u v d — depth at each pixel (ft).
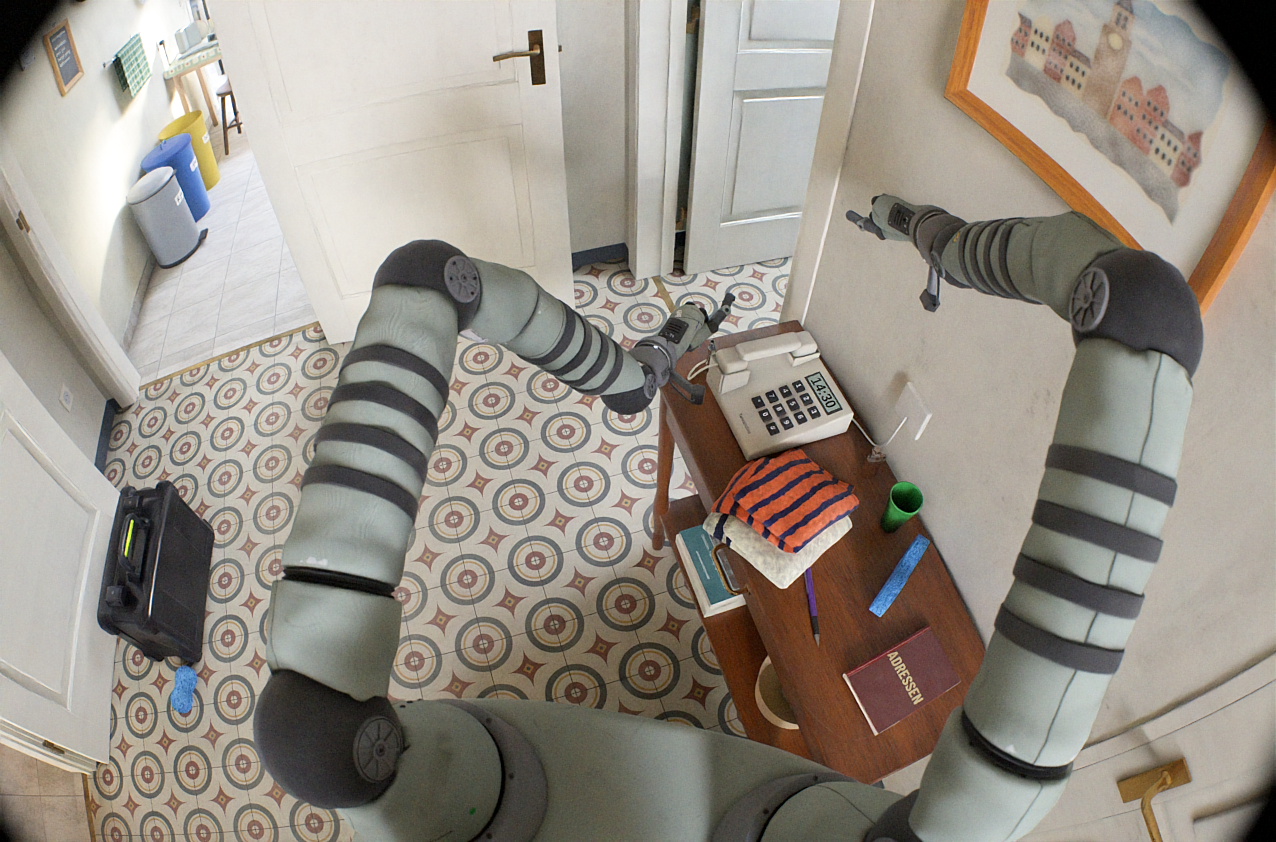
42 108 4.924
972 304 2.671
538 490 6.552
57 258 5.326
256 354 7.650
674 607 5.883
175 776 4.694
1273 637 1.253
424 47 4.842
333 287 6.935
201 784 4.695
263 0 3.969
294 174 5.603
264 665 5.444
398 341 1.702
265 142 5.200
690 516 5.576
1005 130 2.013
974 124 2.227
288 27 4.285
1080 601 1.005
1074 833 2.445
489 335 2.169
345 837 4.603
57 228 5.759
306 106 5.030
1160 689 1.849
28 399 4.302
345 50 4.662
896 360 3.426
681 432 3.849
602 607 5.884
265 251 8.882
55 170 5.554
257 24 4.165
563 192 6.476
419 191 6.160
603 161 7.191
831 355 4.131
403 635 5.694
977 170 2.328
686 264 8.133
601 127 6.795
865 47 2.669
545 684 5.481
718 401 3.909
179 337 7.916
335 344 7.693
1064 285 1.219
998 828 1.036
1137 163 1.473
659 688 5.467
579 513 6.412
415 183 6.069
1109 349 1.011
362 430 1.579
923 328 3.100
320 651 1.353
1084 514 1.021
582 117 6.614
